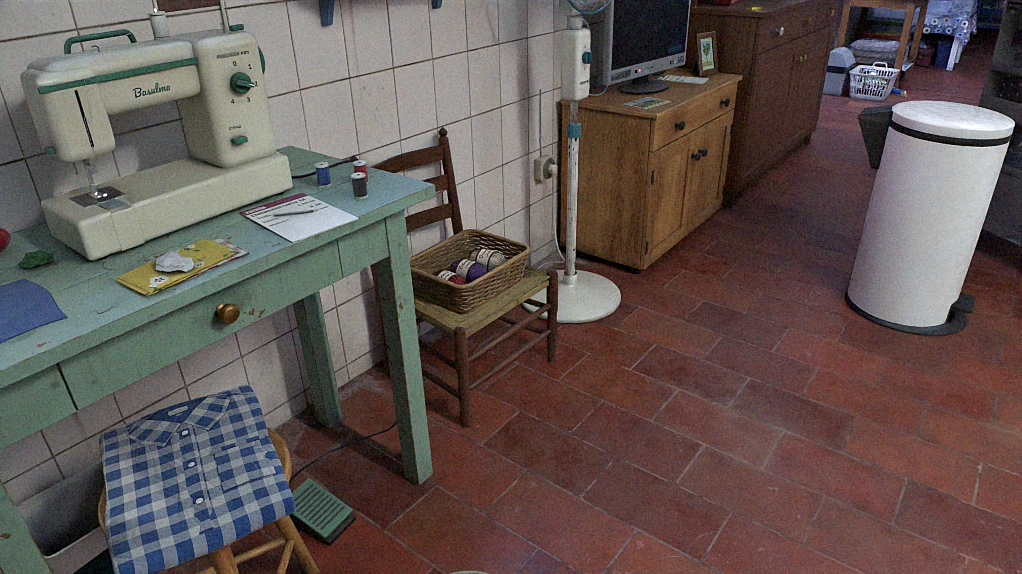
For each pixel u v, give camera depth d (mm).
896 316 2151
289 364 1784
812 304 2322
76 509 1326
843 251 2686
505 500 1565
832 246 2729
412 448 1555
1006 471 1588
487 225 2319
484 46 2045
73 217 996
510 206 2396
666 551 1423
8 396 821
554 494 1578
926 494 1535
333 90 1648
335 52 1620
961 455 1643
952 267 2036
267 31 1461
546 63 2326
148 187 1104
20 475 1293
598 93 2468
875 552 1398
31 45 1110
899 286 2108
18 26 1086
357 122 1737
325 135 1668
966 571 1343
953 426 1740
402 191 1264
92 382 904
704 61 2709
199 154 1213
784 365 2009
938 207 1950
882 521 1472
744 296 2383
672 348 2105
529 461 1678
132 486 990
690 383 1944
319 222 1131
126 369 939
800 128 3668
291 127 1582
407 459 1592
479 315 1727
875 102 4884
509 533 1478
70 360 871
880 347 2078
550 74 2363
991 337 2107
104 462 1035
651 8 2364
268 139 1225
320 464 1682
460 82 2006
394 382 1487
